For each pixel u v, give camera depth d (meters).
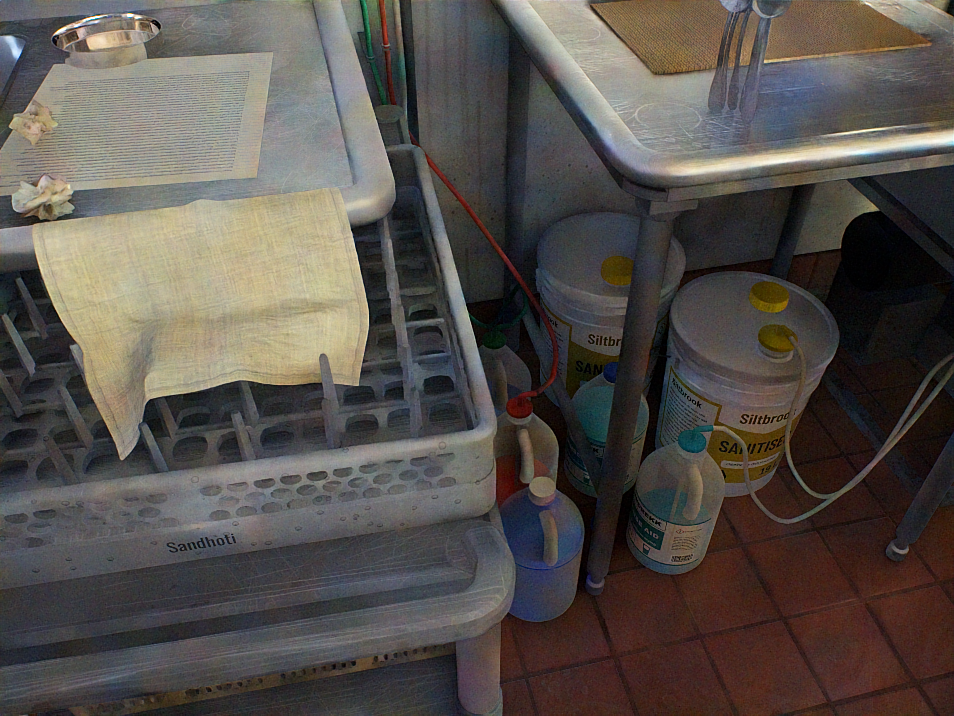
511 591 0.607
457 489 0.672
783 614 1.472
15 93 1.063
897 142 0.887
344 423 0.764
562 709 1.345
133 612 0.641
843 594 1.501
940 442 1.776
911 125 0.899
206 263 0.789
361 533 0.688
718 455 1.578
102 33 1.215
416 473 0.660
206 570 0.669
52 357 0.864
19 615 0.639
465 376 0.768
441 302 0.859
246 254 0.794
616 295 1.564
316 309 0.773
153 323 0.776
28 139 0.949
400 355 0.814
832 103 1.030
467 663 0.778
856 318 1.670
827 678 1.382
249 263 0.798
